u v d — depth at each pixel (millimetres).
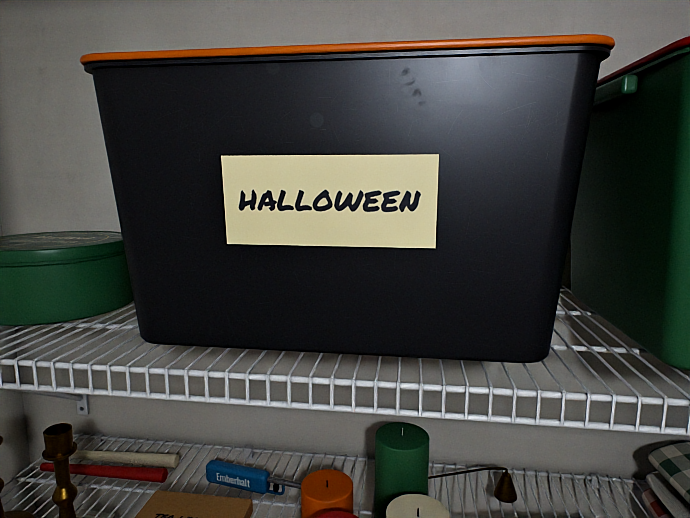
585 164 610
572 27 700
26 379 936
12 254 538
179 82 423
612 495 811
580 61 376
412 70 394
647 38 689
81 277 574
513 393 396
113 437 921
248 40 768
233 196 440
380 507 637
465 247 422
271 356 855
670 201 413
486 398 813
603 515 819
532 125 391
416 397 830
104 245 592
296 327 463
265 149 427
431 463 838
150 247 465
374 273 439
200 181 442
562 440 807
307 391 857
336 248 439
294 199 432
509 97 389
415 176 413
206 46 779
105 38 800
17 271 543
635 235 481
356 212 427
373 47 387
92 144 835
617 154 514
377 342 455
